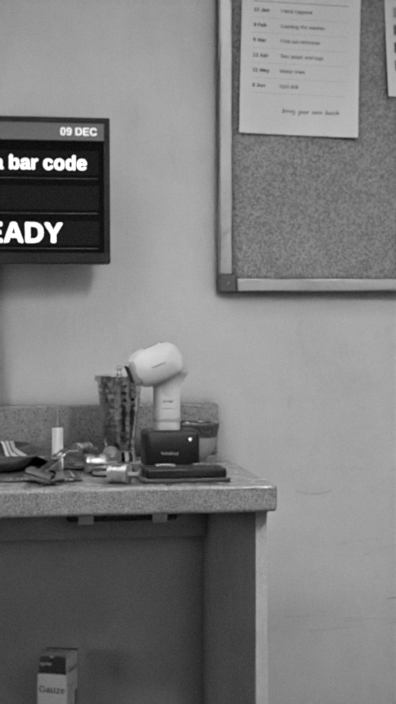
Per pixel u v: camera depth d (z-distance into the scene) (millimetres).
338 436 2675
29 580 2589
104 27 2582
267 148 2623
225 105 2600
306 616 2675
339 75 2638
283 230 2632
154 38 2597
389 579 2699
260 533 2179
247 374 2643
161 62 2601
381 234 2662
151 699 2631
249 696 2231
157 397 2301
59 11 2568
